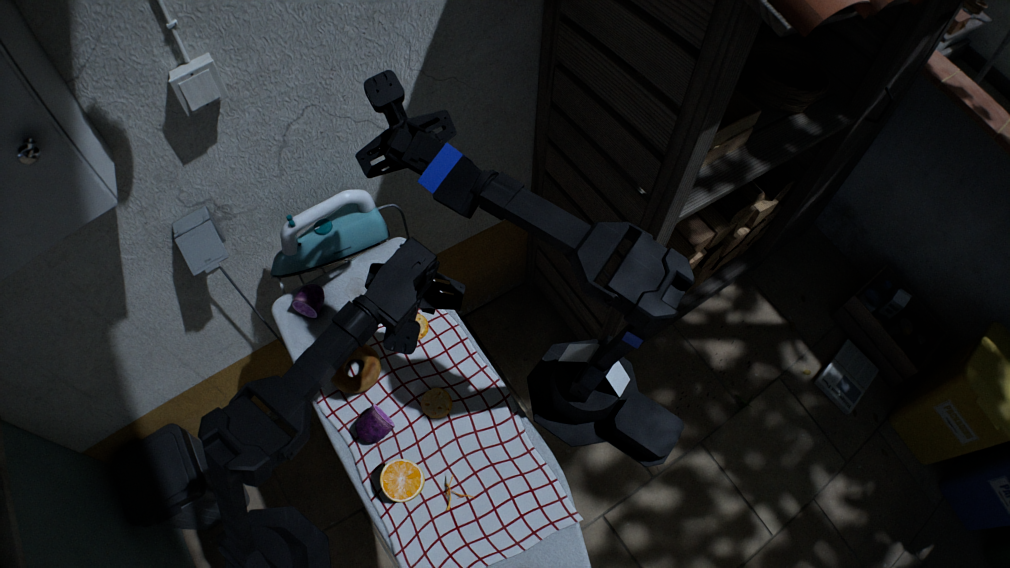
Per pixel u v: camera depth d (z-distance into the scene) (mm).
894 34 1118
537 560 823
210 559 1496
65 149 522
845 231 2185
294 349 987
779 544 1622
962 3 1134
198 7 626
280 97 852
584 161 1231
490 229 1639
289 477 1669
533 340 1974
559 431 927
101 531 1084
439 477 885
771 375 1941
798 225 2053
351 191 1031
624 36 877
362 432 875
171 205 867
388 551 1575
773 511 1680
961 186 1557
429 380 972
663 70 842
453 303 789
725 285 2089
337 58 861
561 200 1442
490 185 613
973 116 1373
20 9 437
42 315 812
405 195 1280
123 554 1124
